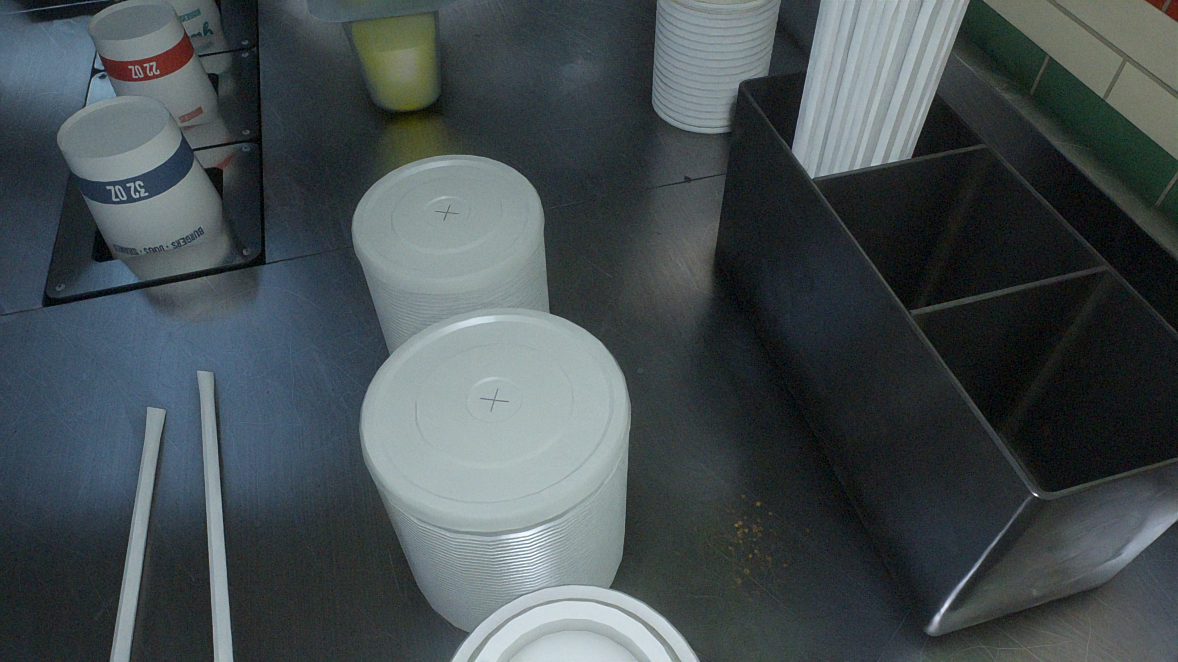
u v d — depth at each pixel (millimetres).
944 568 348
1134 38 421
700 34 573
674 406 466
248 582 401
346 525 421
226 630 381
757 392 471
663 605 390
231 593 398
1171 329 328
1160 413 341
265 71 702
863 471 401
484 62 705
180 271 540
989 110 499
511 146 627
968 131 418
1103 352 363
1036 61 488
